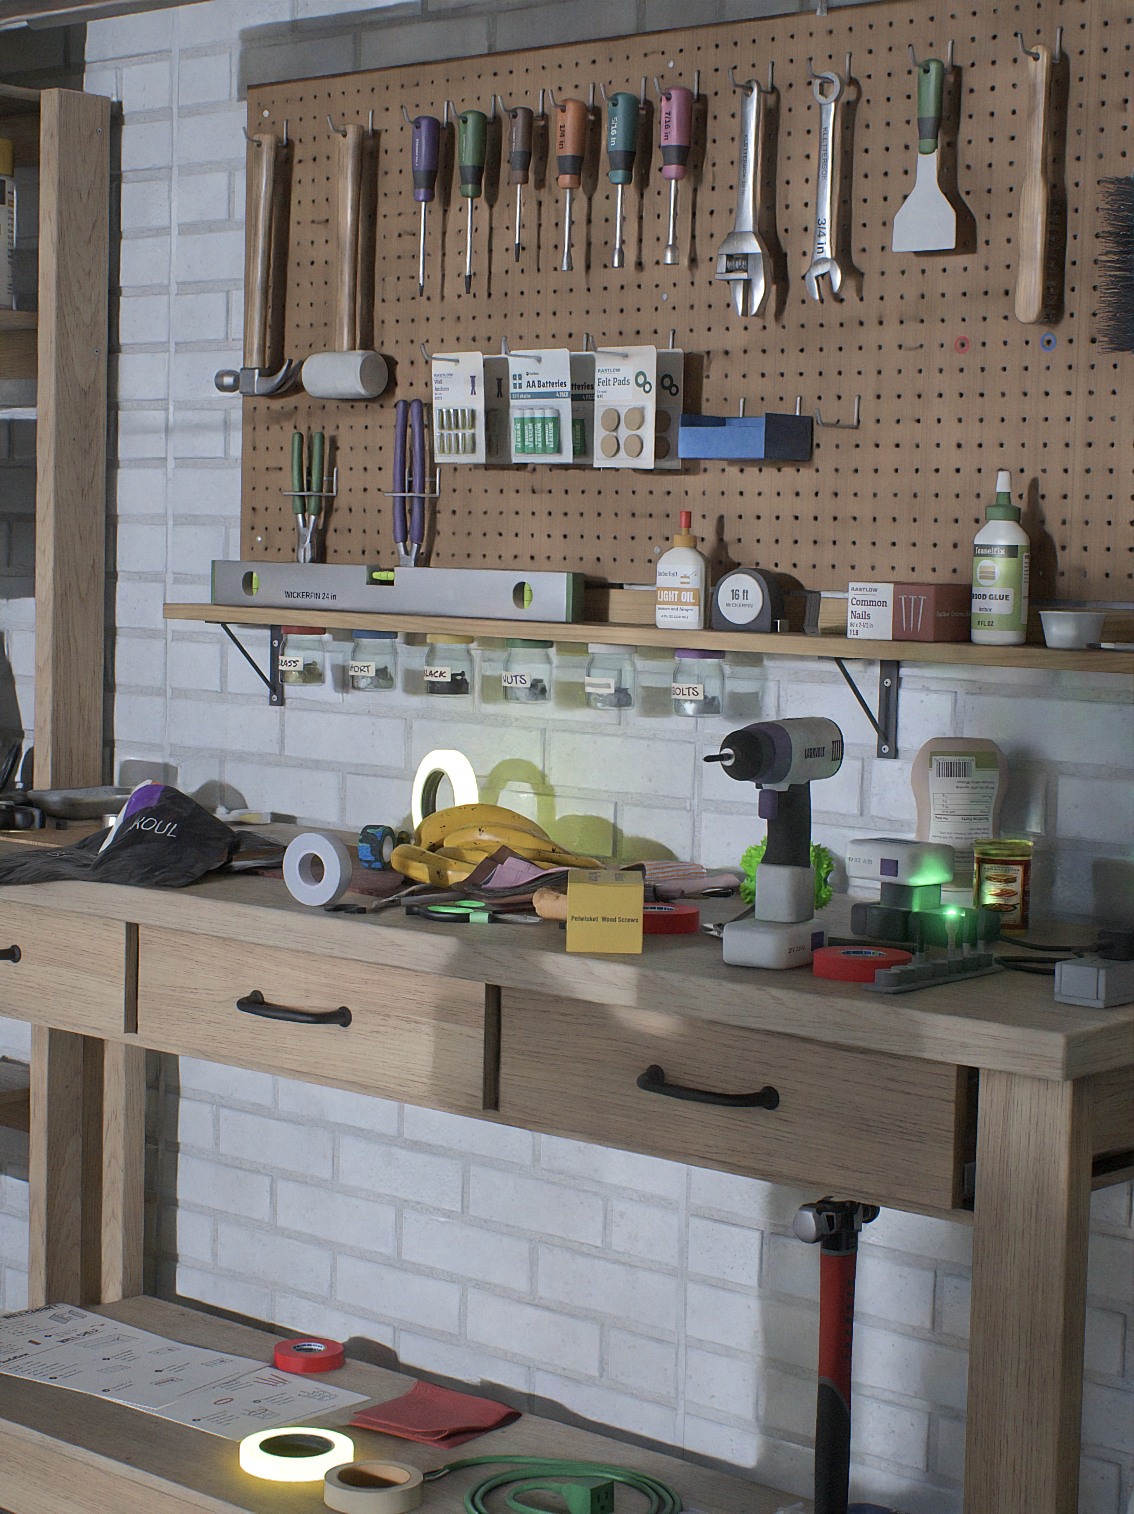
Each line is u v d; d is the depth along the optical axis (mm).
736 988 2336
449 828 3038
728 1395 3110
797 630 2977
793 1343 3045
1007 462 2788
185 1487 2951
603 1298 3228
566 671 3228
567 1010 2540
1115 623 2718
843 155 2907
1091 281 2716
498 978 2519
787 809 2434
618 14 3135
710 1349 3130
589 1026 2523
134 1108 3656
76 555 3708
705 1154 2438
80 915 3008
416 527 3302
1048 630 2665
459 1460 3032
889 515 2886
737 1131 2413
